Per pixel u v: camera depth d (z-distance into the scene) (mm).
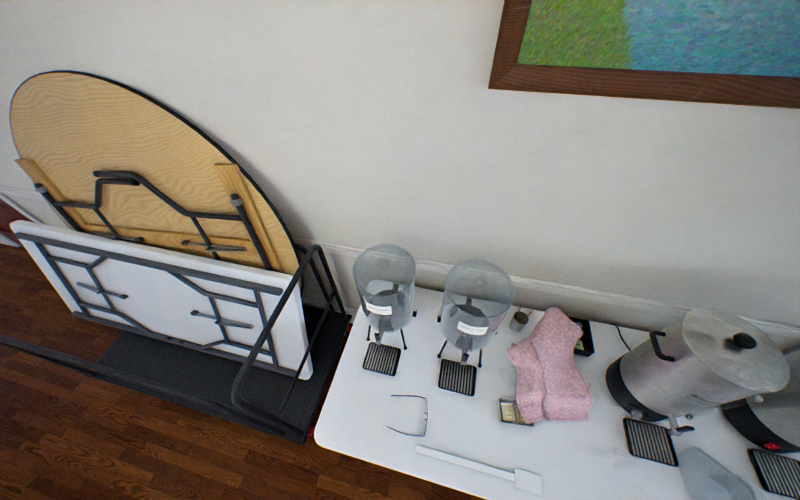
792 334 1150
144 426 1807
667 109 710
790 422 916
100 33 929
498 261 1283
